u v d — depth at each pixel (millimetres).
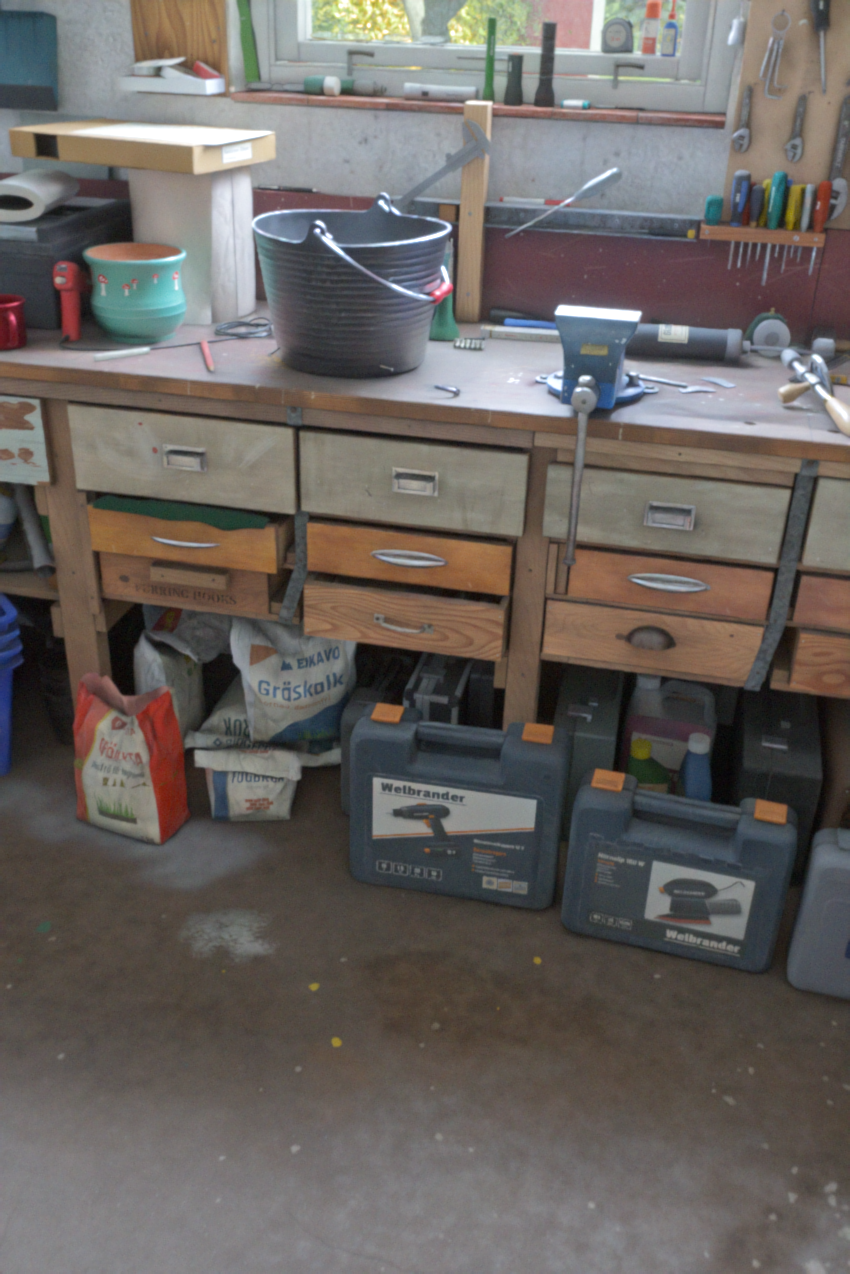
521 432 1871
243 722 2469
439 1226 1579
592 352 1780
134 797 2205
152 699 2254
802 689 1983
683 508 1877
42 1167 1639
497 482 1928
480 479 1932
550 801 2010
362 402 1901
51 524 2180
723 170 2176
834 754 2163
